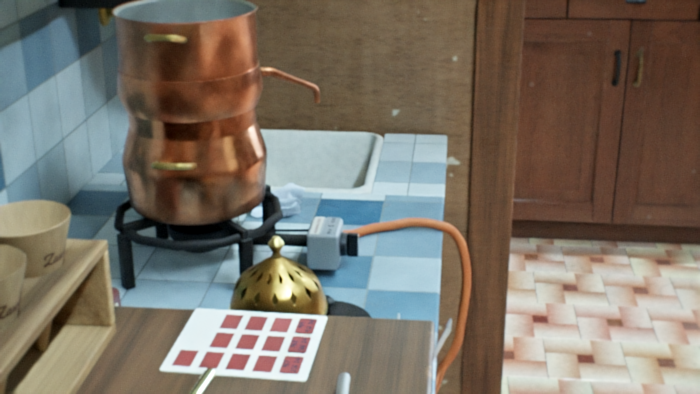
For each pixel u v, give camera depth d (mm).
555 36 2927
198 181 1183
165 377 783
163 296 1236
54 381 760
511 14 1742
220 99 1160
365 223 1446
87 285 826
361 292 1243
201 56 1138
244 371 789
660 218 3099
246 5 1238
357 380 778
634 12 2877
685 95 2951
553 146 3051
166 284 1267
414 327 856
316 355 813
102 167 1670
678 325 2687
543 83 2983
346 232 1376
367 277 1282
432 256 1340
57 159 1478
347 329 853
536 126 3034
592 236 3198
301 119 1866
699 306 2787
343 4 1778
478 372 2012
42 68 1413
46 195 1442
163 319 871
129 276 1247
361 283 1267
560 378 2445
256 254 1349
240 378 781
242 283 1010
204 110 1157
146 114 1168
